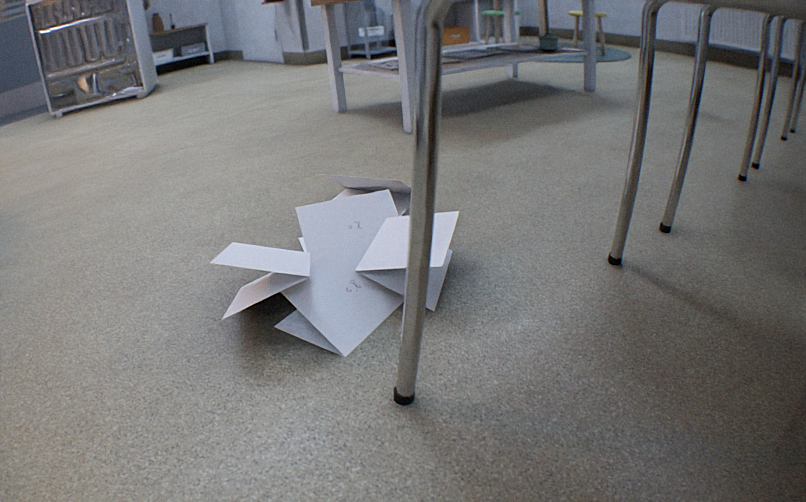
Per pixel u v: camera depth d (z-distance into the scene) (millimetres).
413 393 516
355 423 508
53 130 2760
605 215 834
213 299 784
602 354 521
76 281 905
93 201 1342
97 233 1115
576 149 1184
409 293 452
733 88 1749
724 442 348
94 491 452
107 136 2211
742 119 1289
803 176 821
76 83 3176
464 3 3690
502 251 784
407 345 480
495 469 416
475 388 522
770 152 989
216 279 842
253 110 2177
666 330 524
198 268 887
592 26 1690
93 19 3025
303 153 1447
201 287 824
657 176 957
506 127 1437
